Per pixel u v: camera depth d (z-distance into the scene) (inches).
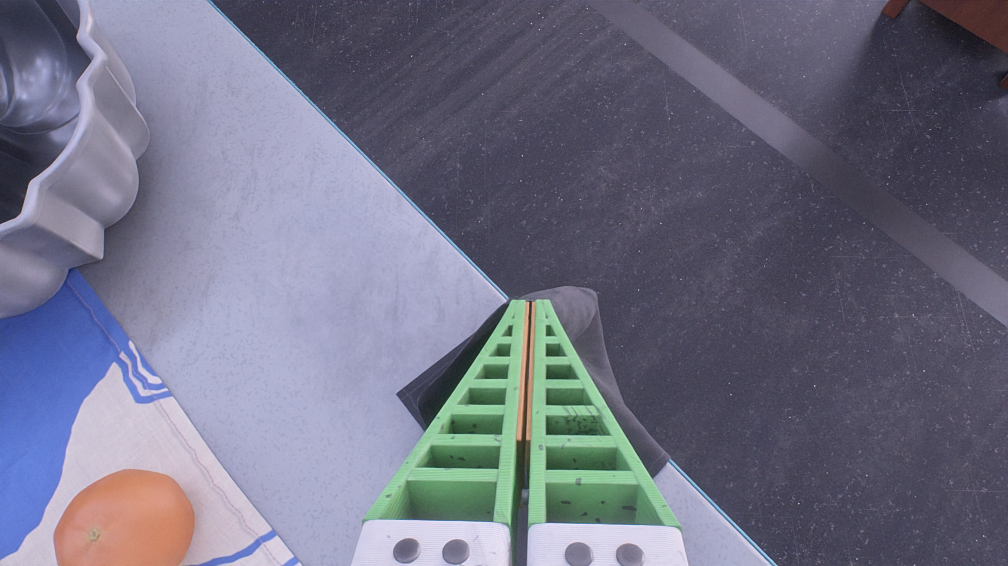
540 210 54.34
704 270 51.93
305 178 16.64
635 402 48.46
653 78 58.57
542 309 6.80
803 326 50.02
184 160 16.96
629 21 60.91
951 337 49.30
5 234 12.10
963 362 48.61
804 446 46.91
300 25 62.19
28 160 15.88
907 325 49.75
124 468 14.22
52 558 13.64
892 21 59.80
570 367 5.78
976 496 45.31
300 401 14.65
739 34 59.93
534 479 4.36
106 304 15.65
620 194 54.59
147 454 14.30
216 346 15.18
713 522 13.44
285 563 13.42
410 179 55.84
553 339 6.19
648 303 51.13
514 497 4.55
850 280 51.19
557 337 6.21
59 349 15.24
